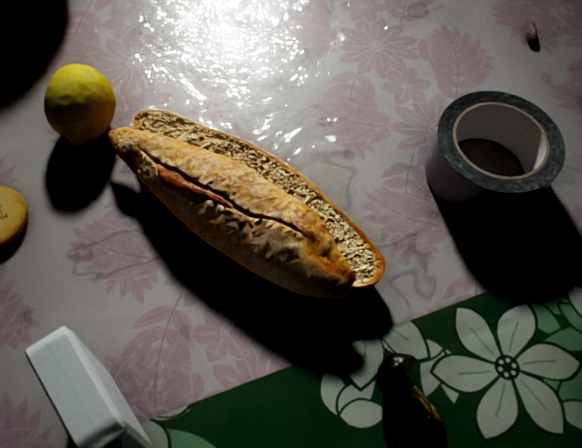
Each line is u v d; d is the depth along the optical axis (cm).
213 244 47.1
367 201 53.0
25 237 49.8
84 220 50.9
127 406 40.6
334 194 53.2
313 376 44.7
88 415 32.5
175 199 47.8
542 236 51.9
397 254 50.4
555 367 45.8
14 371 44.2
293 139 56.2
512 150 55.9
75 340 35.0
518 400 44.4
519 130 53.7
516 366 45.7
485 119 54.3
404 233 51.5
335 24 64.3
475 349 46.3
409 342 46.3
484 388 44.7
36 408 42.9
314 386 44.3
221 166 47.9
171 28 63.1
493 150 56.5
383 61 61.8
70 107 50.4
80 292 47.5
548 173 48.9
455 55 62.7
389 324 47.2
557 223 52.6
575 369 45.8
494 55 62.9
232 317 47.0
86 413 32.6
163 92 58.5
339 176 54.3
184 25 63.4
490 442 42.8
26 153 54.2
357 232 48.5
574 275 49.9
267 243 45.1
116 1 64.8
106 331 46.0
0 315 46.3
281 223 45.6
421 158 55.7
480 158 55.9
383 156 55.6
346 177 54.2
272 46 62.3
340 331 46.8
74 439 31.9
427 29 64.5
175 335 46.0
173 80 59.4
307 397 43.9
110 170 53.6
